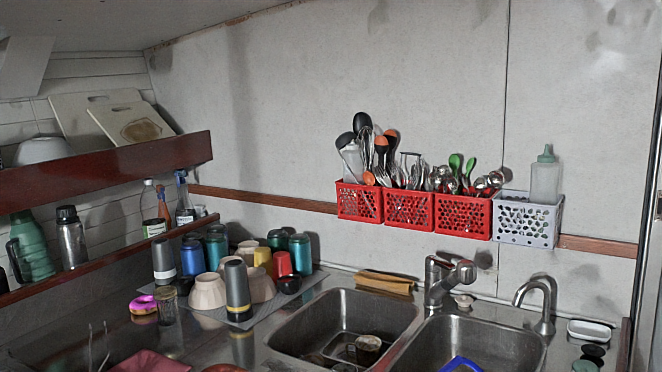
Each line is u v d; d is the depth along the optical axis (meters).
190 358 1.403
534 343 1.441
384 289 1.748
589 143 1.381
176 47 2.146
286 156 1.968
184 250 1.839
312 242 2.003
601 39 1.306
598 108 1.348
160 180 2.280
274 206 2.066
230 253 2.153
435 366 1.584
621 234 1.393
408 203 1.586
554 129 1.420
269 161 2.021
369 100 1.713
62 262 1.792
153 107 2.286
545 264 1.526
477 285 1.665
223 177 2.185
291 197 1.993
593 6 1.298
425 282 1.611
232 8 1.750
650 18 1.240
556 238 1.427
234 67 2.000
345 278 1.863
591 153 1.384
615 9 1.274
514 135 1.483
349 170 1.691
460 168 1.598
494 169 1.540
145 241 1.931
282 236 1.929
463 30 1.490
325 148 1.859
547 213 1.391
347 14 1.679
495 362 1.529
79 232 1.779
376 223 1.670
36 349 1.485
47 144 1.655
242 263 1.561
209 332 1.534
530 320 1.517
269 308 1.660
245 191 2.118
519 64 1.428
